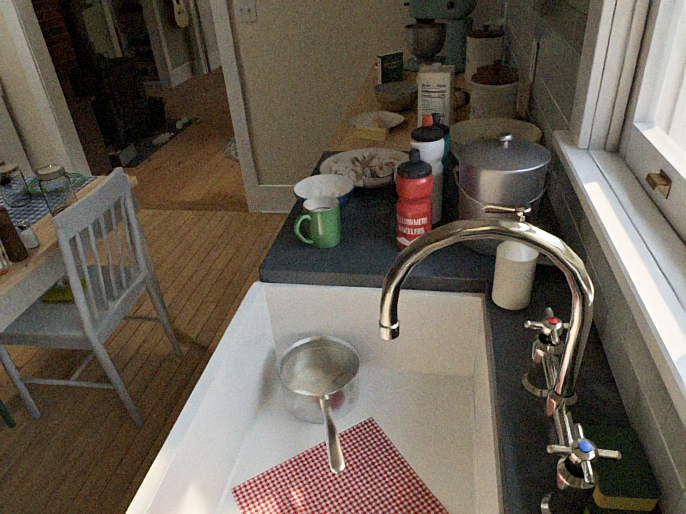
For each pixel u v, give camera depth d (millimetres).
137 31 6329
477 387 970
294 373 1115
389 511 843
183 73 6757
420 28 2485
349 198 1199
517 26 1858
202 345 2239
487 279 971
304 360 1120
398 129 1736
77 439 1847
